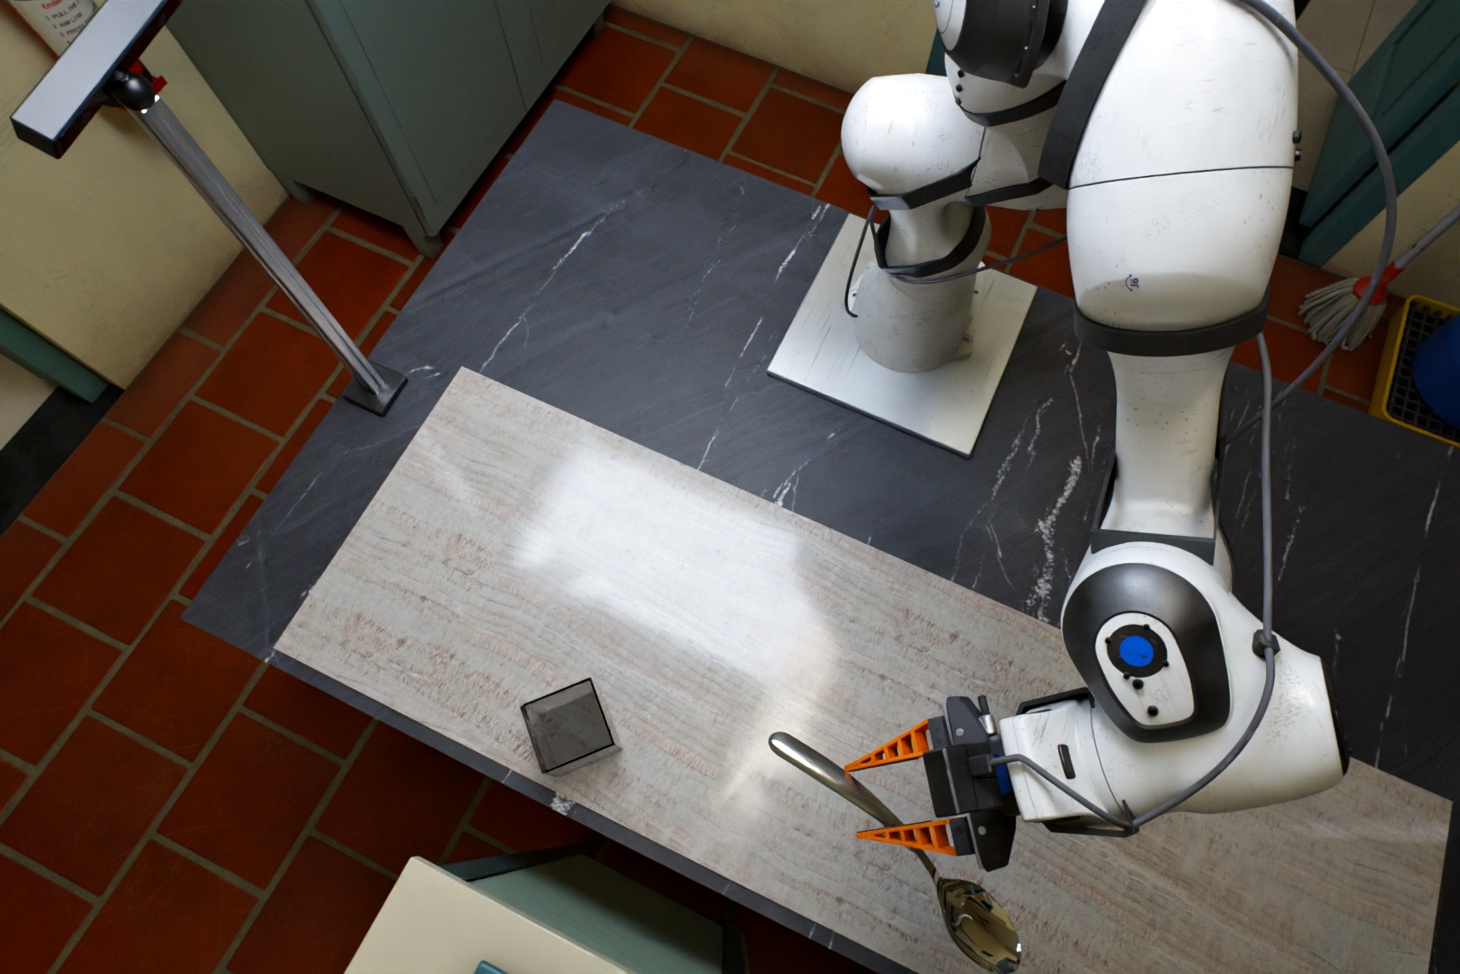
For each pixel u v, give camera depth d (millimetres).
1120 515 590
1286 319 2089
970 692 982
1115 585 494
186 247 1941
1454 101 1710
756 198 1228
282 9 1470
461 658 983
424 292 1159
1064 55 475
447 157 1906
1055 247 2149
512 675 977
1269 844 931
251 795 1648
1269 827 937
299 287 890
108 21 615
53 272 1690
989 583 1032
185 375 1966
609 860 1622
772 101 2297
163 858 1605
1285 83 407
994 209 2186
